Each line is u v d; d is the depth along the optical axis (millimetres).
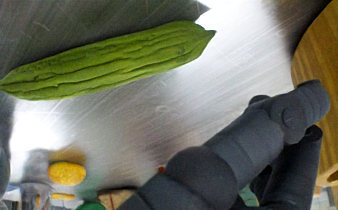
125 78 184
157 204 61
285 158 90
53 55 209
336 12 156
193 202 62
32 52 202
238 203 147
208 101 297
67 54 187
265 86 277
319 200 2462
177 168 69
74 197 755
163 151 436
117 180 600
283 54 229
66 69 181
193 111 316
